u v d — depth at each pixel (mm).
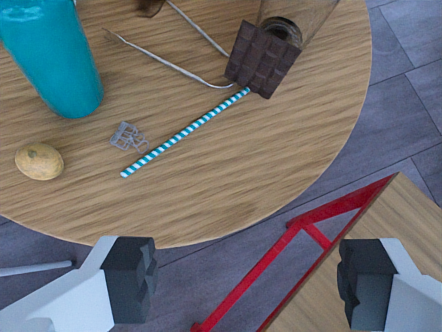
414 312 82
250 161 477
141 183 451
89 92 418
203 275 1147
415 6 1556
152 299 1109
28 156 393
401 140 1370
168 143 461
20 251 1098
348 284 100
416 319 82
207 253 1166
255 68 454
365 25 561
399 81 1441
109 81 482
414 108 1416
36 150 397
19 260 1090
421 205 626
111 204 439
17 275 1079
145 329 1084
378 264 90
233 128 486
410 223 615
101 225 431
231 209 456
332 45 543
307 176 481
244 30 395
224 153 475
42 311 79
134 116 473
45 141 449
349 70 535
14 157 439
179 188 455
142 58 497
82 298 88
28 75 360
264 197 466
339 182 1291
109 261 95
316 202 1260
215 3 537
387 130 1374
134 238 104
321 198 1267
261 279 1166
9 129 448
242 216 456
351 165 1315
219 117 488
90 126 462
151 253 106
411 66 1468
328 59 535
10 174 433
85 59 372
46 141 450
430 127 1402
